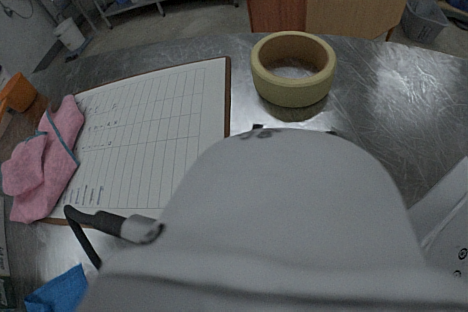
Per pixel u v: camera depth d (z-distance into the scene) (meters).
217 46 0.297
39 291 0.177
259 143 0.055
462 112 0.191
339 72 0.242
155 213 0.198
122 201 0.209
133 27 2.190
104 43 2.177
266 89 0.220
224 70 0.265
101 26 2.473
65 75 0.363
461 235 0.101
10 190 0.204
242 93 0.249
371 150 0.194
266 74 0.208
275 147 0.052
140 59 0.320
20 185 0.208
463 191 0.146
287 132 0.059
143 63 0.313
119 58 0.337
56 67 0.396
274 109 0.232
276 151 0.050
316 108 0.225
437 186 0.155
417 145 0.187
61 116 0.263
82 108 0.290
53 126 0.256
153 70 0.294
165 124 0.242
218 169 0.051
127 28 2.216
